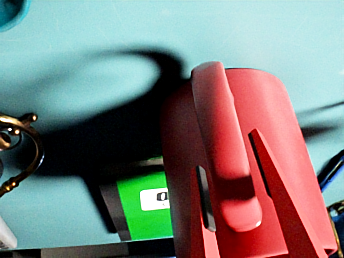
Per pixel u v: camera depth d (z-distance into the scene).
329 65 0.194
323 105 0.233
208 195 0.145
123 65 0.173
